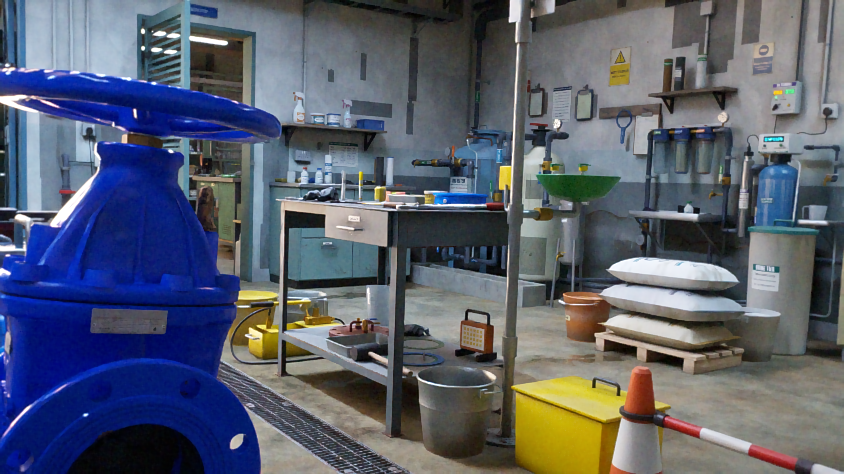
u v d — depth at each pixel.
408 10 6.814
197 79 10.048
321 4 6.592
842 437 2.832
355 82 6.848
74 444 0.753
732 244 5.254
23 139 5.356
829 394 3.437
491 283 5.838
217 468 0.842
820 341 4.682
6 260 0.848
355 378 3.404
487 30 7.366
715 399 3.277
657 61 5.743
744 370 3.836
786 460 1.579
